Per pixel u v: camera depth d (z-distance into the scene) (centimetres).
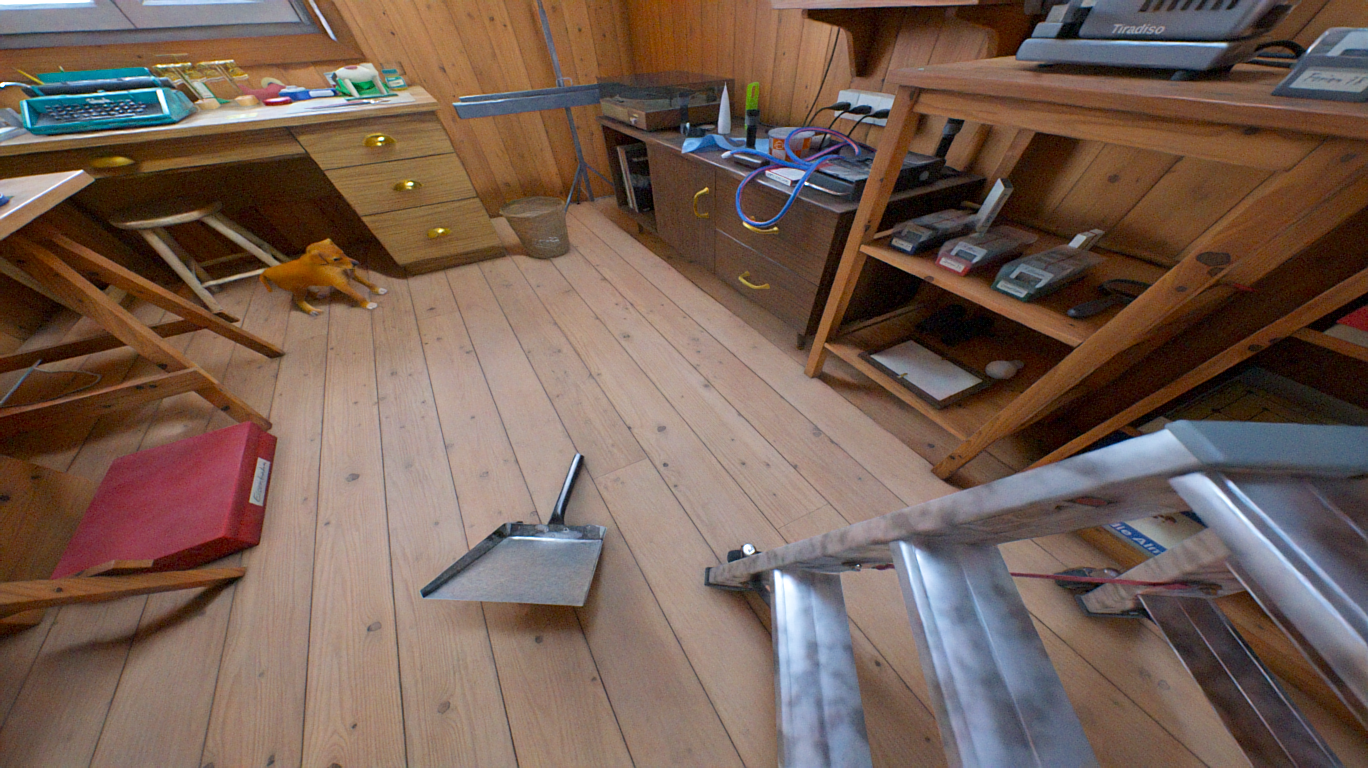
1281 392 69.3
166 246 143.7
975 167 98.1
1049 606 77.1
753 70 141.4
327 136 132.6
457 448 109.6
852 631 75.0
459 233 173.3
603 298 164.0
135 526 85.8
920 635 34.9
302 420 119.1
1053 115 49.8
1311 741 43.9
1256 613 67.6
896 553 40.2
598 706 68.1
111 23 133.3
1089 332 60.2
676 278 174.2
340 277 154.1
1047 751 29.0
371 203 151.6
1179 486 23.8
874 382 123.4
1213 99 38.5
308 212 193.2
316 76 161.6
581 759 63.4
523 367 133.8
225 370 137.5
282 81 158.7
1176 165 71.5
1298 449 22.3
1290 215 38.7
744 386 123.8
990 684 31.9
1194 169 70.0
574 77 198.5
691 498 96.3
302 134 129.7
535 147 214.1
